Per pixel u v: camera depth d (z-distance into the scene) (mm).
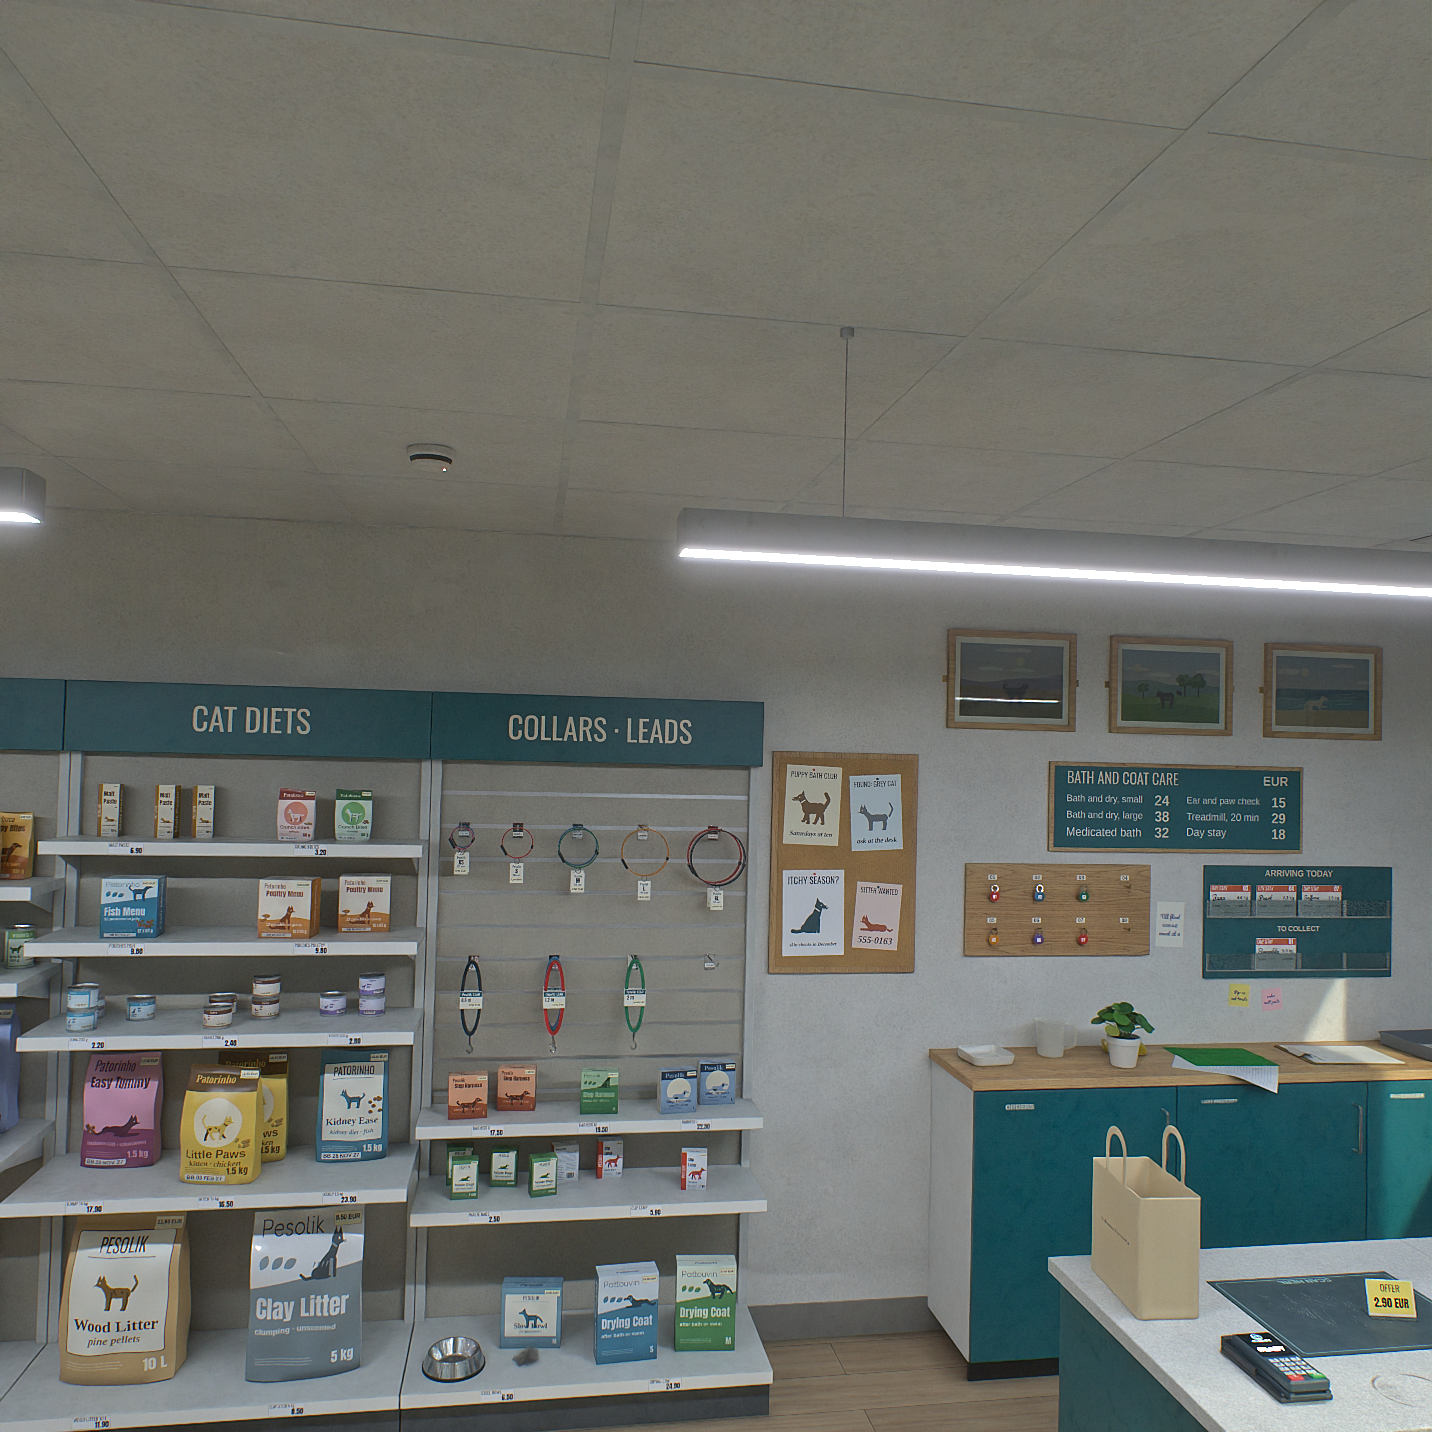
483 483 2830
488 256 1523
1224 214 1357
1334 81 1088
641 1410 3091
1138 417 2162
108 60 1103
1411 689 3976
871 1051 3625
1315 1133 3480
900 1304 3615
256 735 3245
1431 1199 3540
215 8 1021
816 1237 3581
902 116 1166
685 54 1071
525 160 1271
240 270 1588
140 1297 2980
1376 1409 1906
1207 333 1732
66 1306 2974
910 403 2110
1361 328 1698
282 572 3365
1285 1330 2161
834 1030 3607
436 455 2483
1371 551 1852
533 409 2205
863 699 3648
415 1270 3340
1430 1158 3543
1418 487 2645
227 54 1089
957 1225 3404
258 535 3356
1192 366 1878
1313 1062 3587
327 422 2330
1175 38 1030
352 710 3290
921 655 3684
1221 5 983
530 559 3485
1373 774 3943
